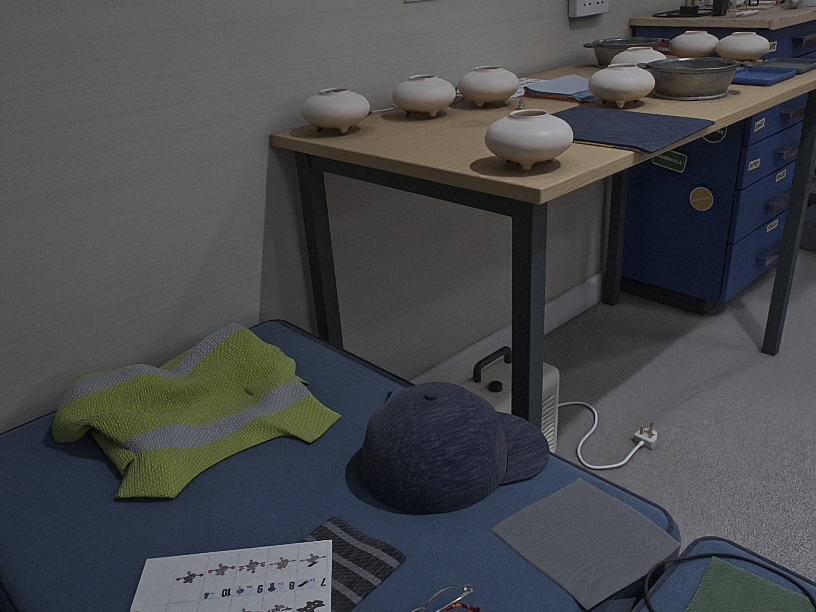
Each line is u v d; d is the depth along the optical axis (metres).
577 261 2.159
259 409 1.037
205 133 1.188
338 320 1.432
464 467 0.832
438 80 1.298
